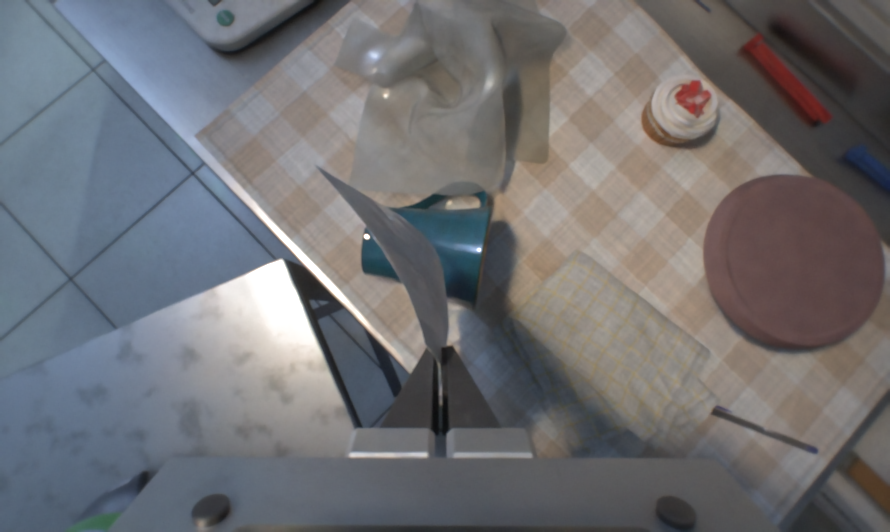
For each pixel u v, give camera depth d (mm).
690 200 474
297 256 450
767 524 75
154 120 1359
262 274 453
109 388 433
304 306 453
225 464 90
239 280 451
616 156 476
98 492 421
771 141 486
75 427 427
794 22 469
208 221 1328
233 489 84
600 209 468
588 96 484
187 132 461
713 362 453
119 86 1368
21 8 1385
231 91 469
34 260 1292
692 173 478
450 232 374
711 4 505
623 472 87
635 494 82
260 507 79
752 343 457
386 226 242
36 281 1285
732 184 478
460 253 366
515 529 60
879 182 486
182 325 443
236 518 77
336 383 444
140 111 1361
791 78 486
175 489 84
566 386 435
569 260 440
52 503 418
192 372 438
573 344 429
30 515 416
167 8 477
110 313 1283
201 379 438
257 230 1330
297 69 473
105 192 1325
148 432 430
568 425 430
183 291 1299
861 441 503
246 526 61
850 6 446
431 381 143
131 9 475
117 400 432
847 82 473
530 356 434
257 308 449
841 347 461
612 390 421
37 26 1380
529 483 84
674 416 427
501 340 442
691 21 502
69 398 430
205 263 1312
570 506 79
